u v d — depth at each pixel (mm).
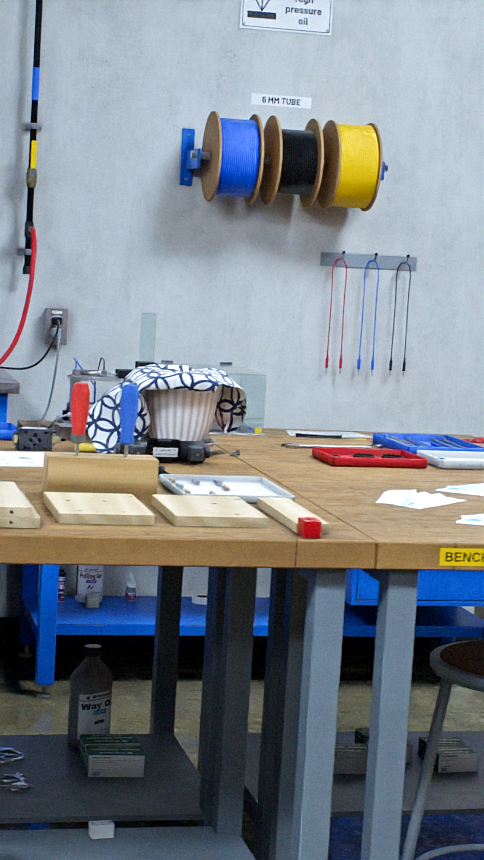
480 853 3995
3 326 5554
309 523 2731
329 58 5690
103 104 5543
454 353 5907
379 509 3078
